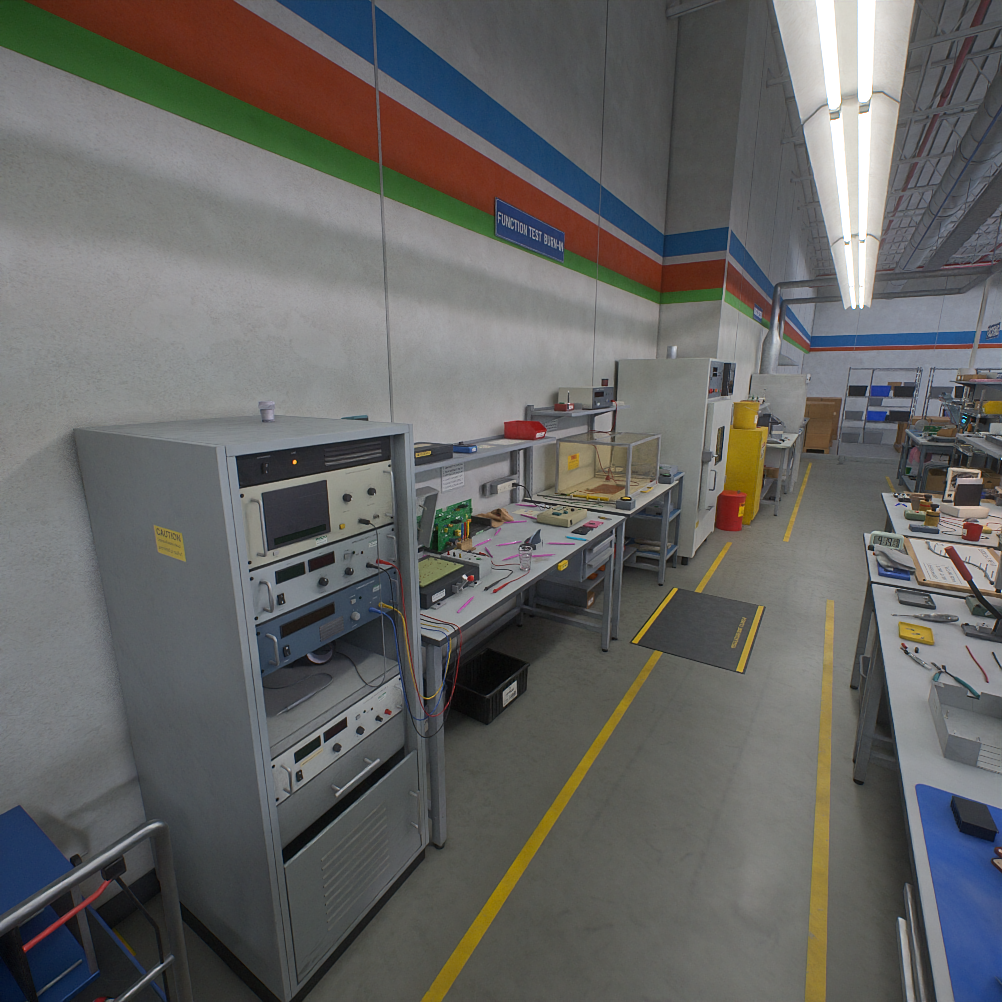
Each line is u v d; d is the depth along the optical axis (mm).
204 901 1579
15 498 1362
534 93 3177
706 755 2459
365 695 1604
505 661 3016
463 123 2660
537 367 3624
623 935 1669
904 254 10705
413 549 1631
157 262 1572
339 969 1573
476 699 2675
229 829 1385
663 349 5855
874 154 2518
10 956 1216
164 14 1508
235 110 1708
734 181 5248
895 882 1845
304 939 1442
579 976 1556
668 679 3071
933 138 8760
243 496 1170
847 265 4895
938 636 1732
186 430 1368
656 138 5059
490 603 1978
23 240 1314
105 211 1449
